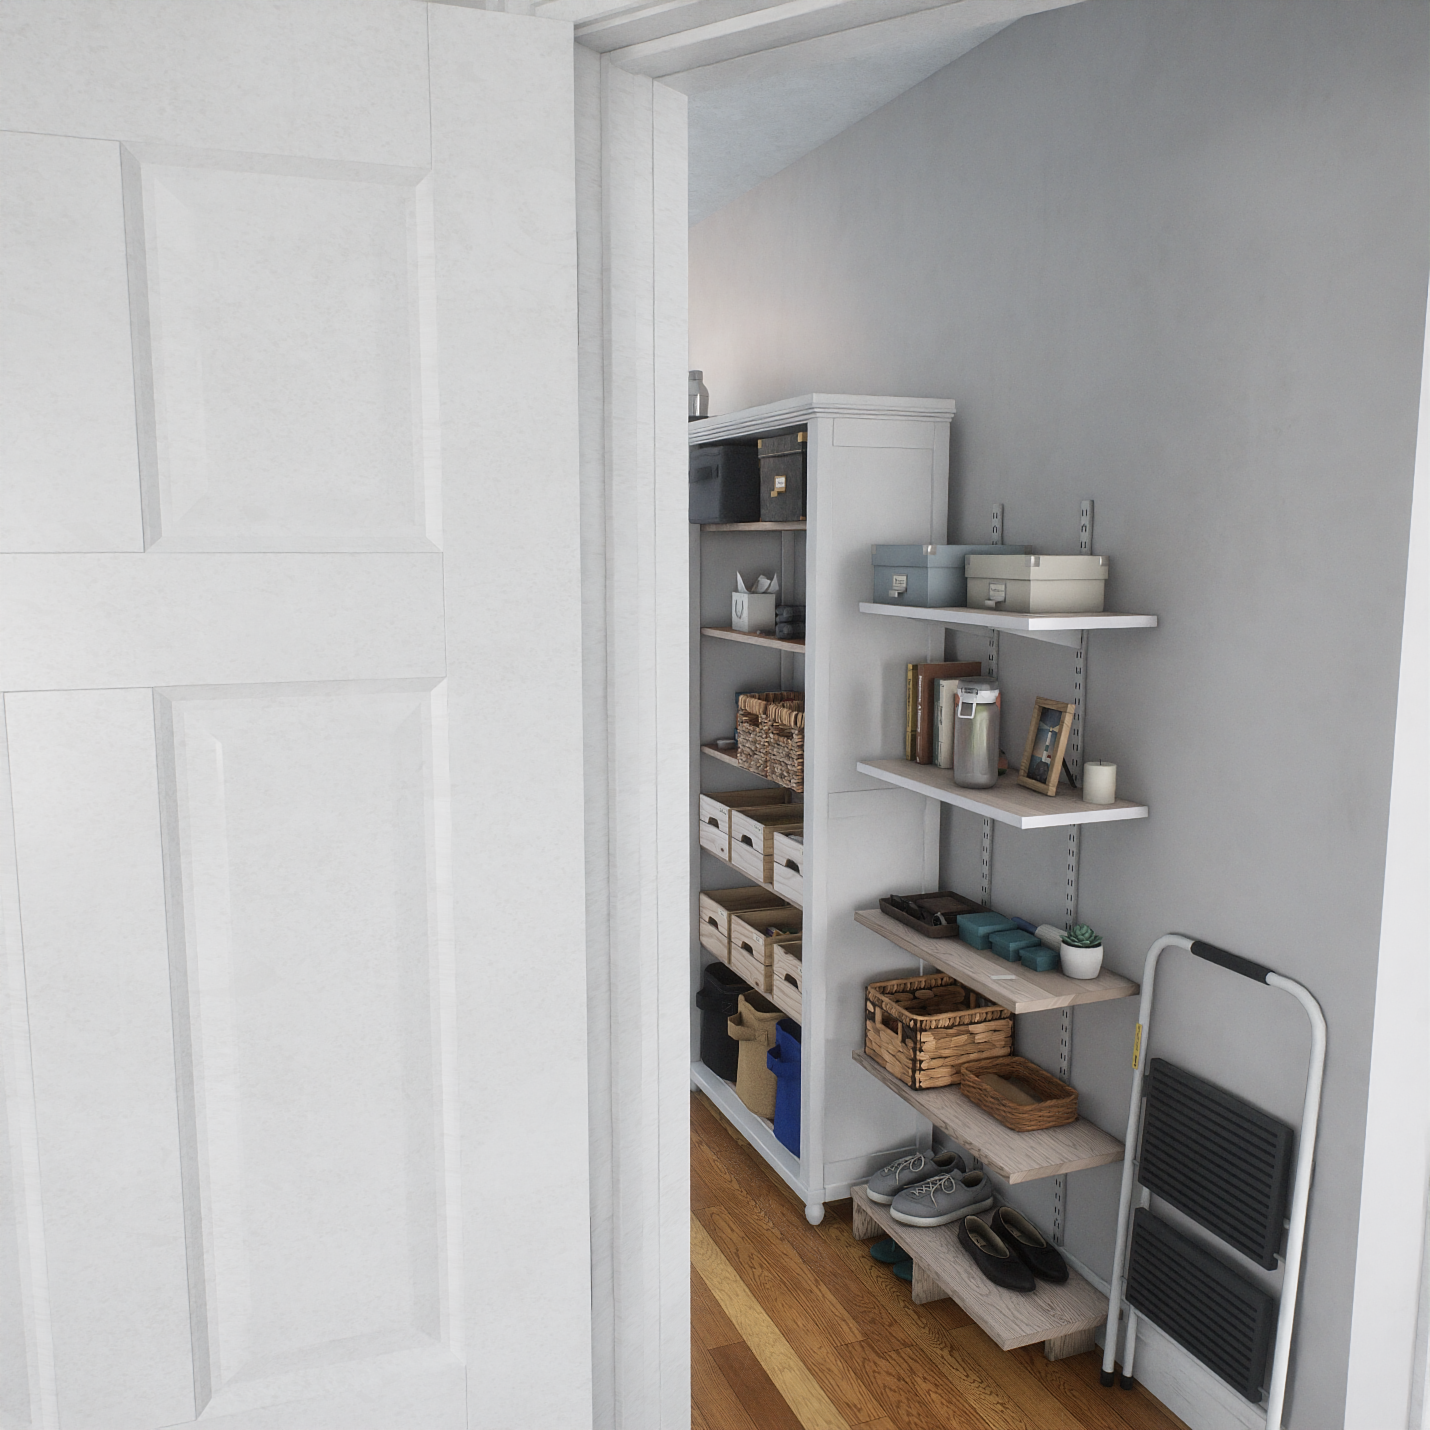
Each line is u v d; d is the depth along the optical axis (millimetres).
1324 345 2068
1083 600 2540
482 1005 1091
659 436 1191
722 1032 3746
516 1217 1126
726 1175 3450
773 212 3970
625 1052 1208
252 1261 1058
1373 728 2018
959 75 2992
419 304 1008
